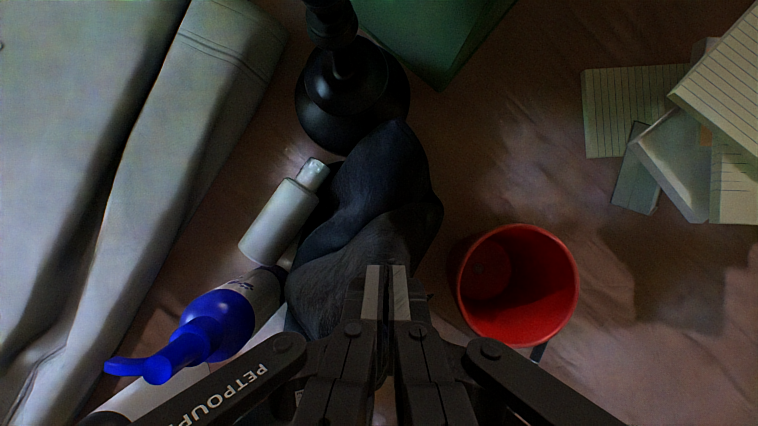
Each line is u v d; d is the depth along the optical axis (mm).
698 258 364
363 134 327
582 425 61
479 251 353
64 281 325
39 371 316
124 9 308
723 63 270
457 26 252
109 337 314
